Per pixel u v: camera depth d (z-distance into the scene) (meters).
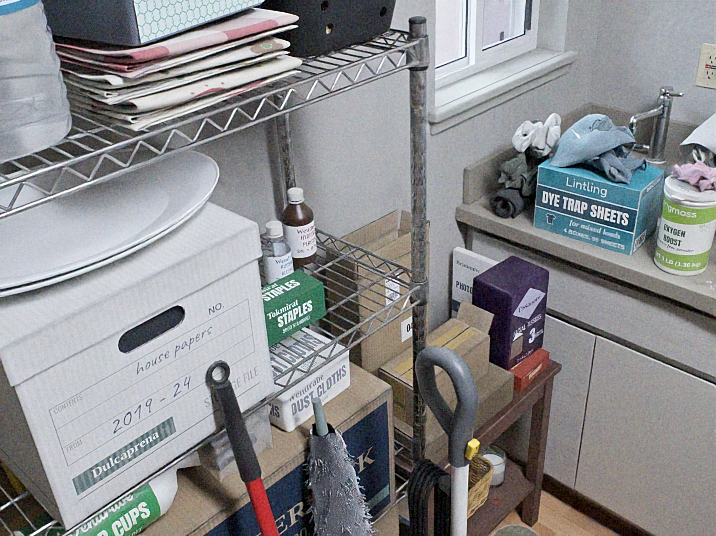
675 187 1.576
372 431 1.286
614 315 1.797
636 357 1.801
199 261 0.876
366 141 1.644
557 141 1.830
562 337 1.940
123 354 0.845
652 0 2.067
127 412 0.877
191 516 1.064
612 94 2.260
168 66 0.798
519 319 1.770
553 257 1.883
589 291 1.821
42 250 0.875
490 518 2.014
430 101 1.758
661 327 1.719
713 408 1.708
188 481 1.121
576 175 1.724
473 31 1.950
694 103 2.099
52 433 0.809
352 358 1.660
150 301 0.842
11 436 0.861
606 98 2.279
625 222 1.693
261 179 1.462
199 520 1.058
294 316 1.165
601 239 1.751
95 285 0.820
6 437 0.883
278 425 1.198
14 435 0.848
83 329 0.790
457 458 1.066
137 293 0.826
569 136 1.739
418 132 1.146
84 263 0.797
